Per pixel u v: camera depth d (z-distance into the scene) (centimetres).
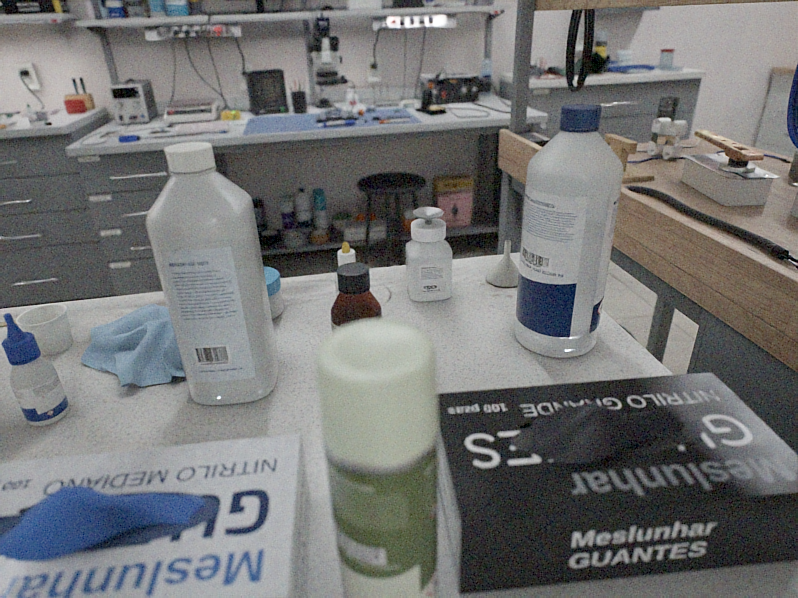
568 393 38.9
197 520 30.0
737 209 90.2
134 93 232.7
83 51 249.5
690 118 272.3
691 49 301.9
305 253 306.1
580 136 45.8
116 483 32.7
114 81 251.2
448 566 33.8
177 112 235.4
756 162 116.3
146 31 231.9
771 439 34.1
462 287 68.1
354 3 242.9
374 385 22.0
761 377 59.7
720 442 34.0
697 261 67.2
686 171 103.9
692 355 70.4
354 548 27.0
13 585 26.9
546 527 29.9
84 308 66.6
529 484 31.5
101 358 55.6
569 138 46.1
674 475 31.7
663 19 291.6
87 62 251.8
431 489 26.4
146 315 57.6
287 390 50.4
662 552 31.7
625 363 52.3
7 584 27.0
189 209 40.8
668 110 123.5
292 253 306.7
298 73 270.4
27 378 44.9
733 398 37.7
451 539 33.6
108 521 29.1
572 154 45.5
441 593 32.2
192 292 43.2
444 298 65.0
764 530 31.6
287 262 295.6
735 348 62.9
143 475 33.2
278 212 300.4
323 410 24.3
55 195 224.4
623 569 32.2
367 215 253.9
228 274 42.9
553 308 51.0
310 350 56.4
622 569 32.2
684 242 69.2
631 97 261.6
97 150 199.1
